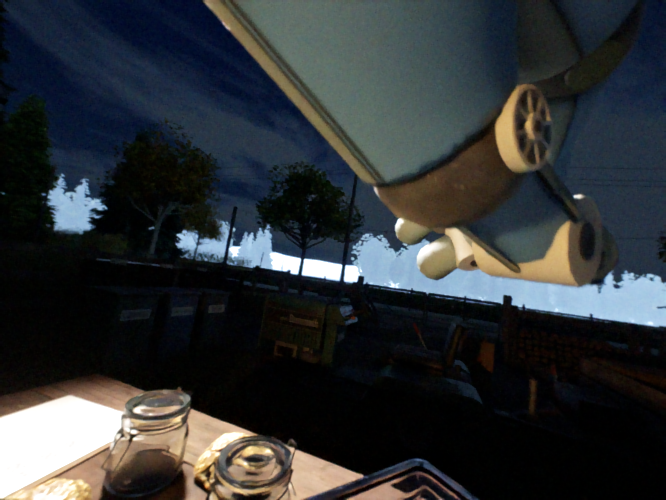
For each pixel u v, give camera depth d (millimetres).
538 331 5237
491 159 54
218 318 3929
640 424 1713
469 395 1806
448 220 66
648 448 1630
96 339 2635
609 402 1874
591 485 1987
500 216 72
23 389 2167
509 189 60
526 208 74
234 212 8021
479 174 55
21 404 557
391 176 59
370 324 8236
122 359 2747
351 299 6841
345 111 51
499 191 59
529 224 77
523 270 93
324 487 451
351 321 2611
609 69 71
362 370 2657
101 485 396
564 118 82
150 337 3152
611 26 61
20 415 515
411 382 1900
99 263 4740
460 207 60
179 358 3268
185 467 452
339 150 63
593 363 2260
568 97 78
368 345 5442
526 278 96
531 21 57
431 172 57
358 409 2609
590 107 84
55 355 2716
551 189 73
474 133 51
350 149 59
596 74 72
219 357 3524
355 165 64
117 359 2703
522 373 4960
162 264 6185
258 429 2094
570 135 92
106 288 2792
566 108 80
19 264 9419
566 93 77
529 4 55
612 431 1767
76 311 2777
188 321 3450
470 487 1783
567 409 1987
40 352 2894
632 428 1833
